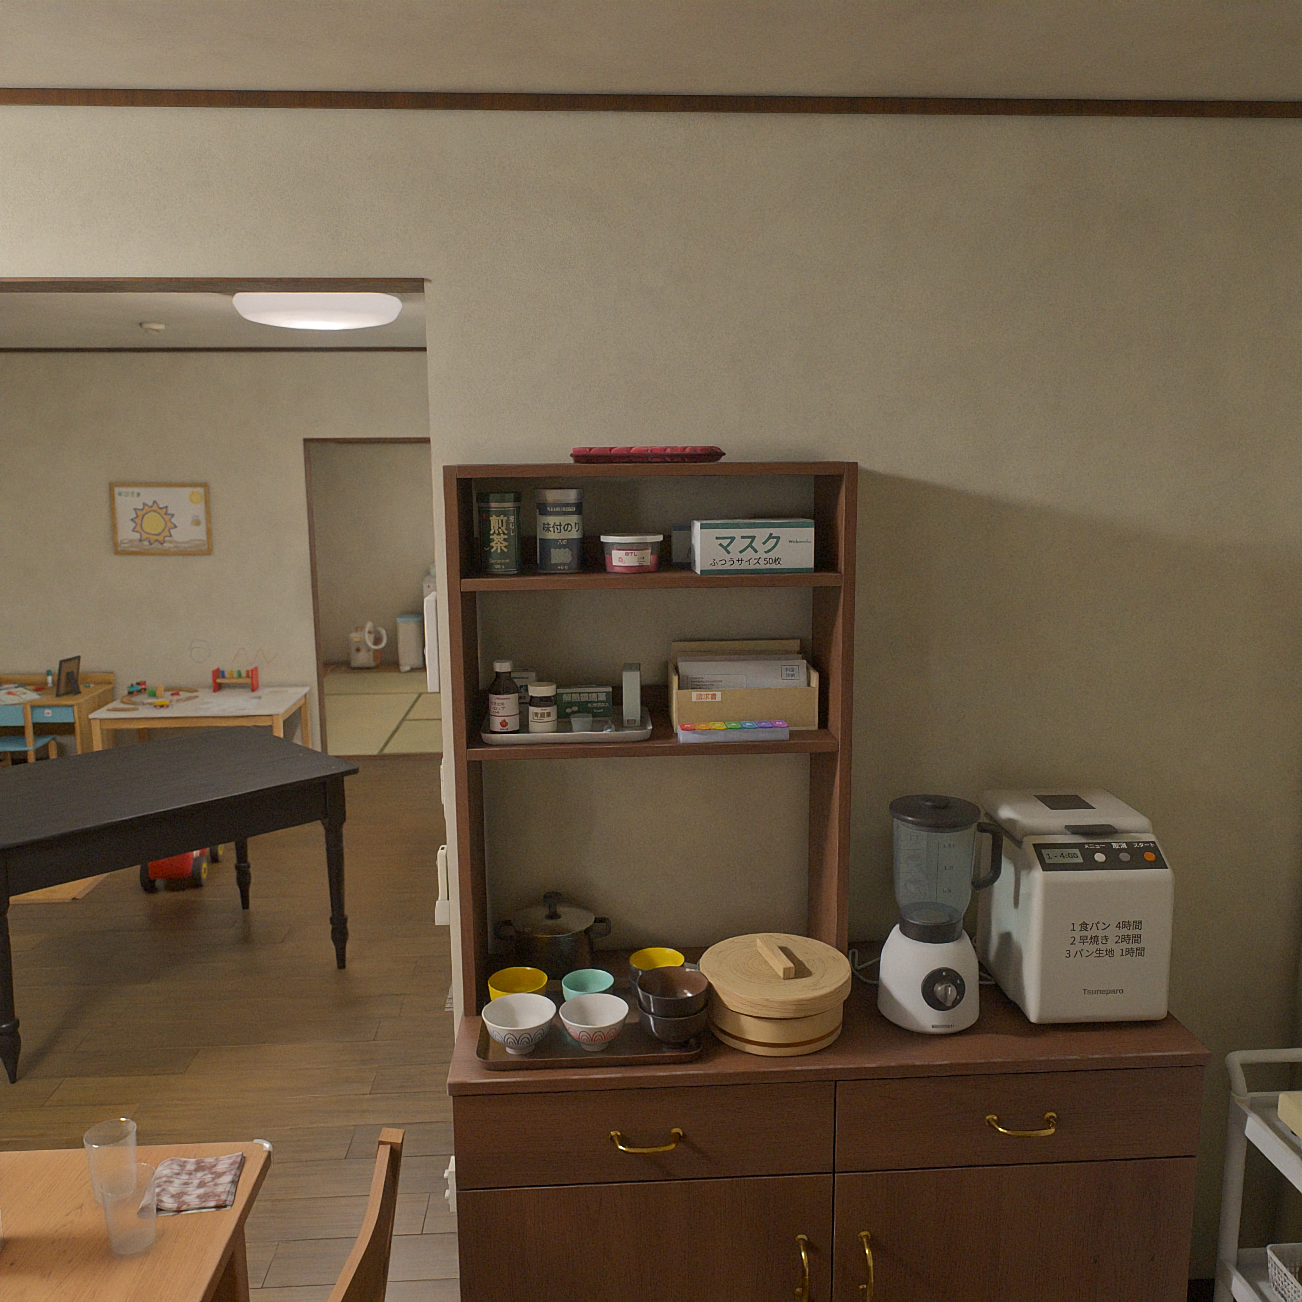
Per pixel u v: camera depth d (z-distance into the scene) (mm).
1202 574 2158
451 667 1843
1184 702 2199
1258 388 2105
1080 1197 1850
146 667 6646
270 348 6380
